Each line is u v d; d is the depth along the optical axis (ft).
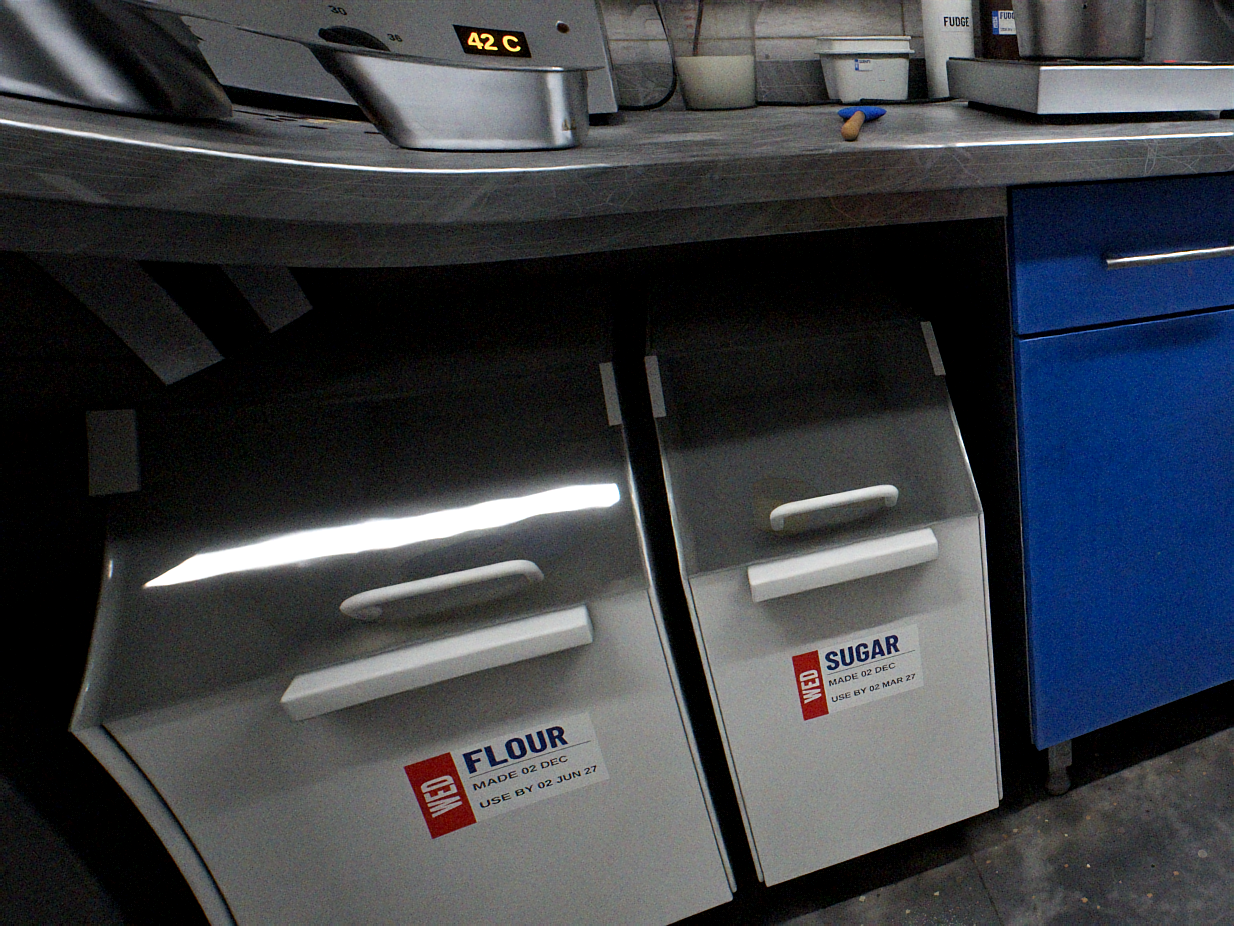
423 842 2.621
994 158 2.659
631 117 3.537
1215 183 3.187
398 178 2.019
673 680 2.811
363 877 2.592
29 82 2.122
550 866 2.829
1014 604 3.680
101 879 2.454
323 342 3.057
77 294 3.469
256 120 2.522
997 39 4.336
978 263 3.262
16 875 2.390
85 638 4.028
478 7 2.898
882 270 4.764
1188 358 3.412
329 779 2.454
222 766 2.357
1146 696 3.983
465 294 4.008
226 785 2.377
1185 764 4.323
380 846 2.576
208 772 2.352
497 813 2.683
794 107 3.950
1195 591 3.891
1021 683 3.805
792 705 3.050
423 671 2.365
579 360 2.929
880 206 2.679
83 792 2.418
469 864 2.706
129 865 2.500
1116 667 3.829
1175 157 2.945
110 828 2.463
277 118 2.631
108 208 1.928
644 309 4.397
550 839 2.796
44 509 3.075
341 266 2.137
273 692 2.327
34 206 2.001
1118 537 3.571
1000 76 3.377
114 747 2.277
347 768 2.460
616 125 3.194
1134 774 4.261
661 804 2.943
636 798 2.890
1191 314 3.364
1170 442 3.520
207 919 2.677
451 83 2.260
